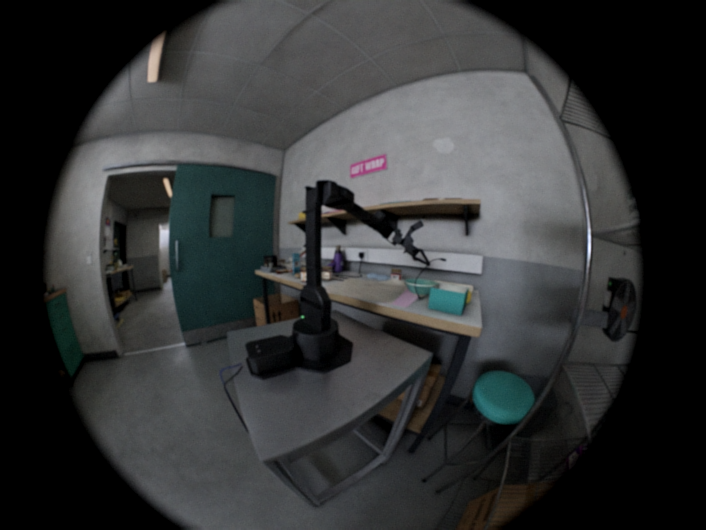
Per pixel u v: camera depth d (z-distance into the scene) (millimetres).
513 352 622
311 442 179
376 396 284
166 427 391
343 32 306
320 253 406
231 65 412
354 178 1306
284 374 341
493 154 585
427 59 442
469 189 752
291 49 429
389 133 1018
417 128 866
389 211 995
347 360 399
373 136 1114
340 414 241
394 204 863
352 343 482
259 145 1747
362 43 405
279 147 1927
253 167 1781
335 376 349
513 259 633
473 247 796
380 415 707
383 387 309
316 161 1603
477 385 438
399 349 456
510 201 593
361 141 1198
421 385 428
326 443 203
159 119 533
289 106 1124
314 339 387
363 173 1232
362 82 835
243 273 1888
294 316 1921
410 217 1044
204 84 477
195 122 900
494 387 387
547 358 435
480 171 676
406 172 1004
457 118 654
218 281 1658
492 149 578
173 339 1408
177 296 1289
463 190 778
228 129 1255
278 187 2114
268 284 2163
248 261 1920
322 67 659
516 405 260
